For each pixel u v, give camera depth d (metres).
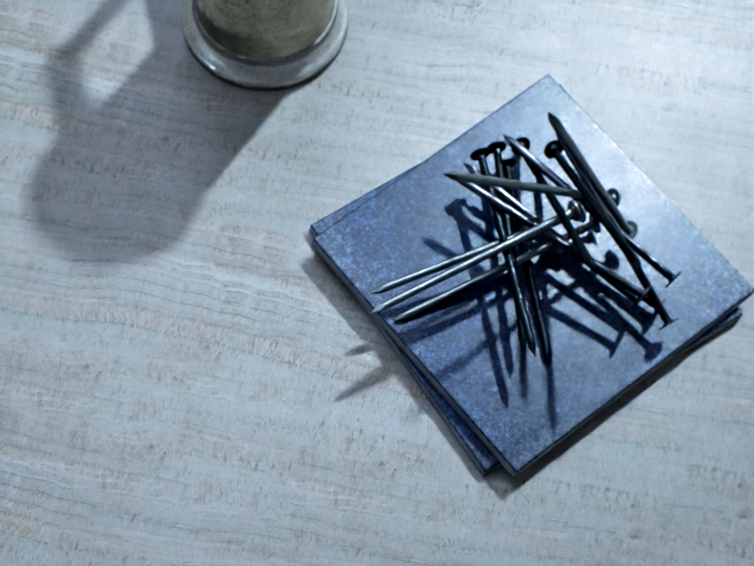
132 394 0.707
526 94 0.740
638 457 0.698
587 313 0.703
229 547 0.683
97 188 0.741
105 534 0.685
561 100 0.739
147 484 0.693
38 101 0.757
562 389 0.691
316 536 0.685
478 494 0.692
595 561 0.682
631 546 0.684
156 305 0.722
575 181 0.680
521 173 0.726
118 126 0.753
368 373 0.711
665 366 0.713
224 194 0.741
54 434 0.700
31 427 0.701
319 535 0.685
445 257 0.712
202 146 0.749
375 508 0.690
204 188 0.742
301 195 0.741
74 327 0.718
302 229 0.735
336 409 0.705
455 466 0.696
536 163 0.695
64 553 0.682
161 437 0.700
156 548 0.683
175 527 0.686
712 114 0.757
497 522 0.688
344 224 0.717
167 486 0.692
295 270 0.728
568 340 0.698
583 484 0.694
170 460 0.696
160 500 0.690
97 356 0.713
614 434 0.702
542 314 0.697
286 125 0.753
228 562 0.681
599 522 0.688
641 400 0.707
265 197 0.740
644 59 0.767
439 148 0.750
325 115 0.755
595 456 0.698
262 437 0.700
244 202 0.739
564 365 0.694
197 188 0.742
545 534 0.686
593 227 0.698
